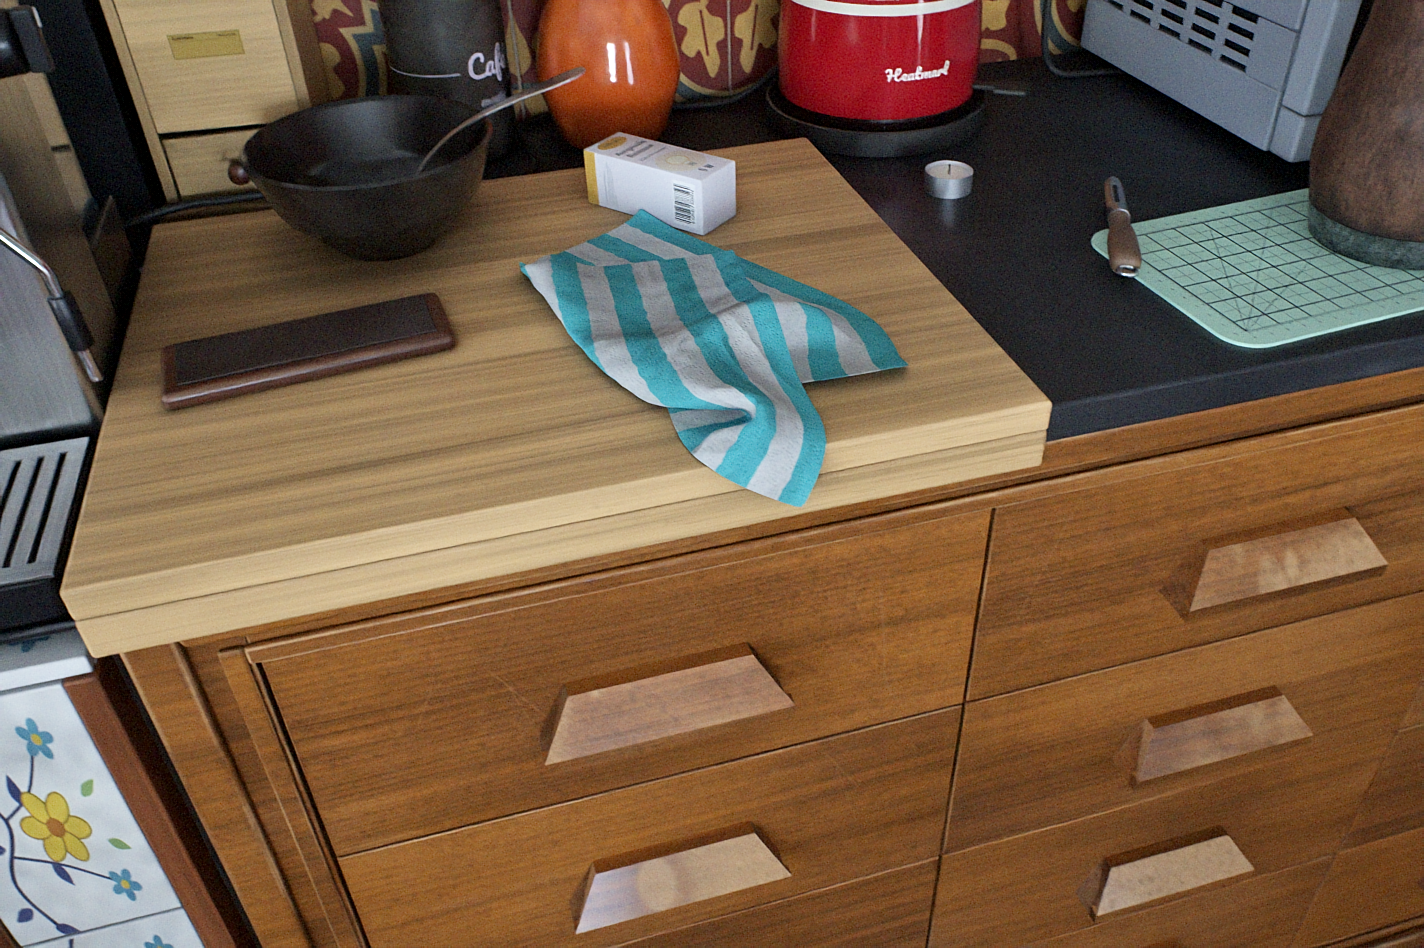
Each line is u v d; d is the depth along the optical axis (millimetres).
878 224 833
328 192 723
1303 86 882
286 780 699
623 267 786
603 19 924
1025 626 820
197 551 564
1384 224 774
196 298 771
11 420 665
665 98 977
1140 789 928
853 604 757
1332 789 1092
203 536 573
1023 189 921
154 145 872
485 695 713
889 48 933
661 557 685
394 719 704
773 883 861
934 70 950
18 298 627
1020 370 674
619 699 723
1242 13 940
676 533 627
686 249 807
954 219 881
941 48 943
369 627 647
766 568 716
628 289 758
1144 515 785
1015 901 1049
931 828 940
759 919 949
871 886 966
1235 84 954
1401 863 1233
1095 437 709
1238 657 917
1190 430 729
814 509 645
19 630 591
